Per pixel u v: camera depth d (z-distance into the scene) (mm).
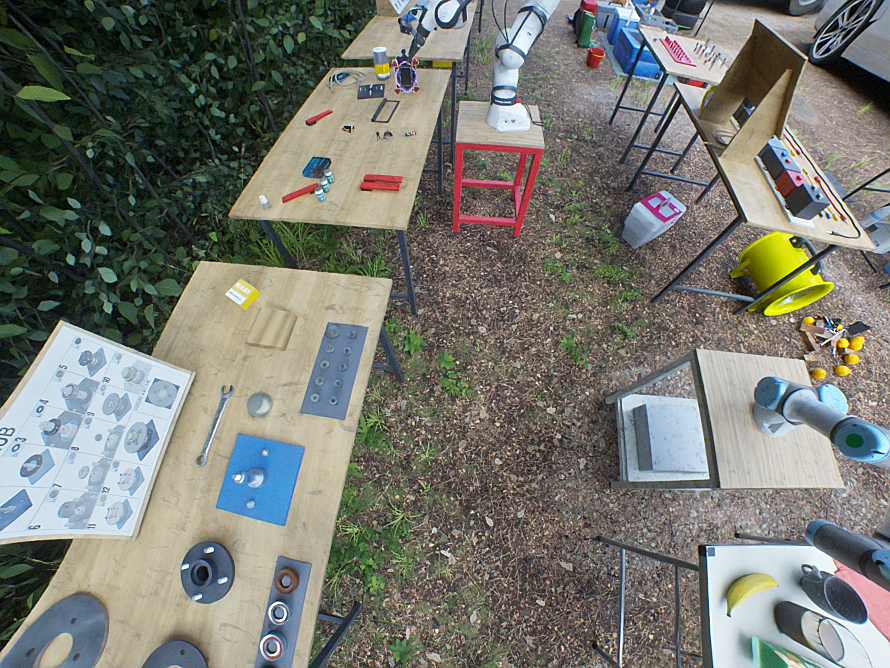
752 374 882
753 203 1109
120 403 625
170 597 560
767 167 1196
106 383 607
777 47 937
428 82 1453
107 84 940
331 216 1037
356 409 757
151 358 695
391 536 1248
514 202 1974
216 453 704
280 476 676
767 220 1068
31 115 854
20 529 459
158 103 972
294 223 1969
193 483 671
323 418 747
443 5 1006
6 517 450
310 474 690
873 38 3137
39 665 503
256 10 1587
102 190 963
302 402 760
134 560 587
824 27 3588
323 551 621
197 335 843
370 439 1440
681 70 1648
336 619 990
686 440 1198
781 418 748
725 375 882
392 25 1845
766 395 699
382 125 1277
